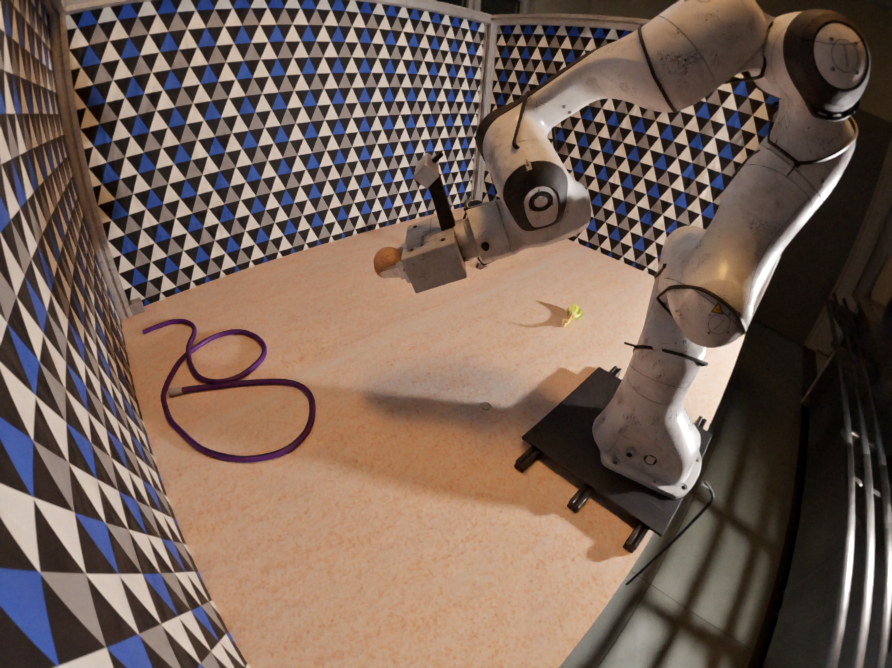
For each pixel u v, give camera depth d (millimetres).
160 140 822
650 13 2564
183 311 982
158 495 476
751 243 374
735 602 1117
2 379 155
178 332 902
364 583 473
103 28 564
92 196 730
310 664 372
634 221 1308
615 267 1363
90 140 686
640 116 1126
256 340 896
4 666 53
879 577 562
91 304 551
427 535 542
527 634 422
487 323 1008
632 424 586
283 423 698
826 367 1881
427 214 1665
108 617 150
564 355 916
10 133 239
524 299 1120
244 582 448
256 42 858
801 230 2390
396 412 744
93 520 210
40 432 186
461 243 564
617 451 625
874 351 1103
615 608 1171
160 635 201
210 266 1105
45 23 405
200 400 722
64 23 471
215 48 793
